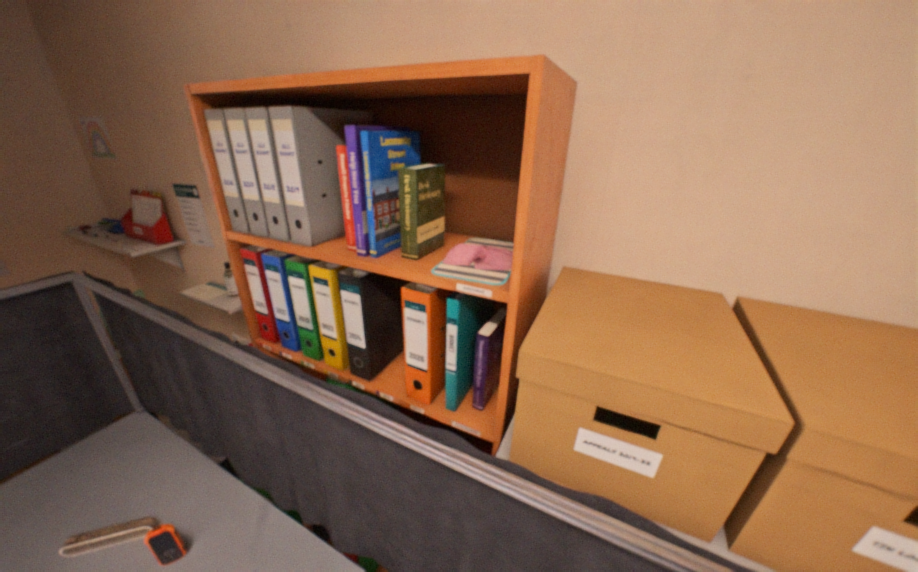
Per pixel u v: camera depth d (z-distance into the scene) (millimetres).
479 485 545
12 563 873
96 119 1758
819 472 415
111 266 2194
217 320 1962
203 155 916
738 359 518
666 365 504
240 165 888
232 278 1600
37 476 1098
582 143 794
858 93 571
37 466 1130
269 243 928
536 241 687
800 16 569
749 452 445
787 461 428
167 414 1288
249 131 827
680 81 673
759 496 469
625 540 405
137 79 1472
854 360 518
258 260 1017
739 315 685
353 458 728
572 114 757
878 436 384
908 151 569
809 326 611
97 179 2011
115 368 1267
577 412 541
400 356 1091
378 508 775
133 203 1802
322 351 1057
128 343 1193
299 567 887
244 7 1078
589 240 868
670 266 805
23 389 1083
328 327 972
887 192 598
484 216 945
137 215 1801
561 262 923
